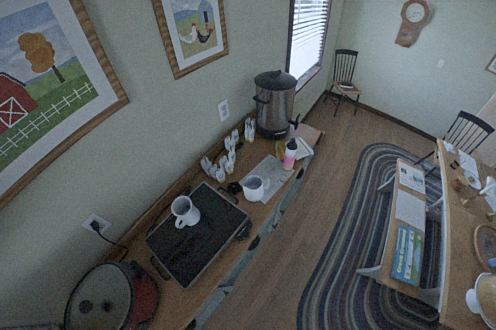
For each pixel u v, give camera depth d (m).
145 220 0.717
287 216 1.653
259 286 1.255
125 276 0.432
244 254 0.775
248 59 0.885
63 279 0.422
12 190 0.241
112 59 0.373
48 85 0.258
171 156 0.745
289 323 1.050
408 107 2.234
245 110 1.102
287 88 0.785
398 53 1.860
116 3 0.302
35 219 0.314
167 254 0.615
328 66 2.537
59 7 0.204
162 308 0.509
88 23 0.267
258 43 0.884
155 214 0.763
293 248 1.450
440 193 1.627
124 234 0.642
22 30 0.170
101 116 0.405
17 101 0.212
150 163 0.657
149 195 0.716
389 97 2.356
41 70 0.232
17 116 0.221
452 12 1.115
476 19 0.984
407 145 2.189
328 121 2.548
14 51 0.174
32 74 0.220
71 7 0.223
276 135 1.015
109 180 0.518
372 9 1.692
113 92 0.412
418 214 1.089
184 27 0.495
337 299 1.129
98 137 0.433
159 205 0.765
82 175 0.423
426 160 1.986
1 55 0.157
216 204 0.761
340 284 1.204
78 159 0.397
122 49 0.382
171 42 0.487
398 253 0.897
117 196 0.569
